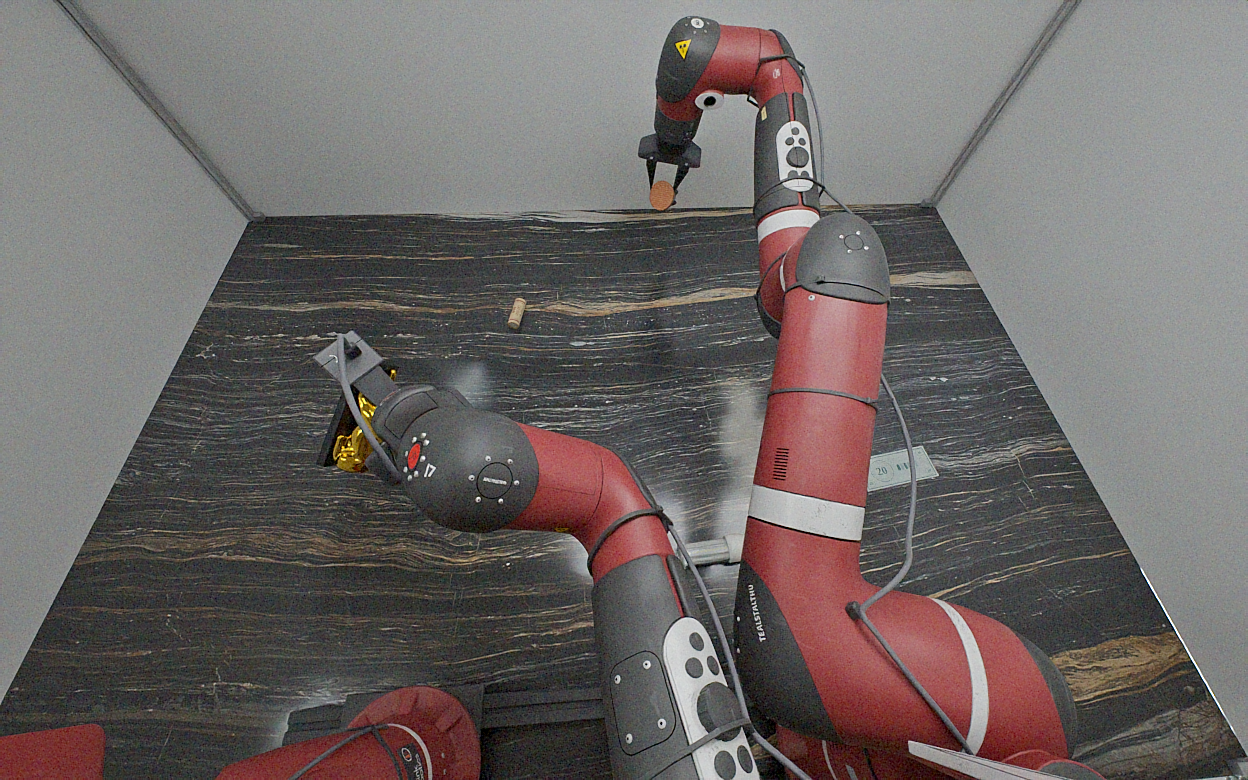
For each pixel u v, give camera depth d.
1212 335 0.718
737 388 0.995
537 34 0.897
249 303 1.071
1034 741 0.360
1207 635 0.740
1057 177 0.953
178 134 0.998
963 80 1.026
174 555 0.796
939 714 0.355
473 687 0.675
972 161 1.171
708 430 0.943
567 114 1.034
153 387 0.935
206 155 1.062
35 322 0.748
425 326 1.053
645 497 0.399
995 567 0.825
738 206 1.285
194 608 0.757
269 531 0.820
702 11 0.882
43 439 0.752
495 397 0.967
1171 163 0.760
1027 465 0.925
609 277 1.143
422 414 0.408
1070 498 0.893
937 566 0.823
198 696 0.699
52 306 0.772
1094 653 0.762
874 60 0.978
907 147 1.161
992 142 1.108
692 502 0.868
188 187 1.034
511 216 1.242
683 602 0.338
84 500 0.806
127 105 0.908
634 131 1.078
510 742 0.682
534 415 0.949
